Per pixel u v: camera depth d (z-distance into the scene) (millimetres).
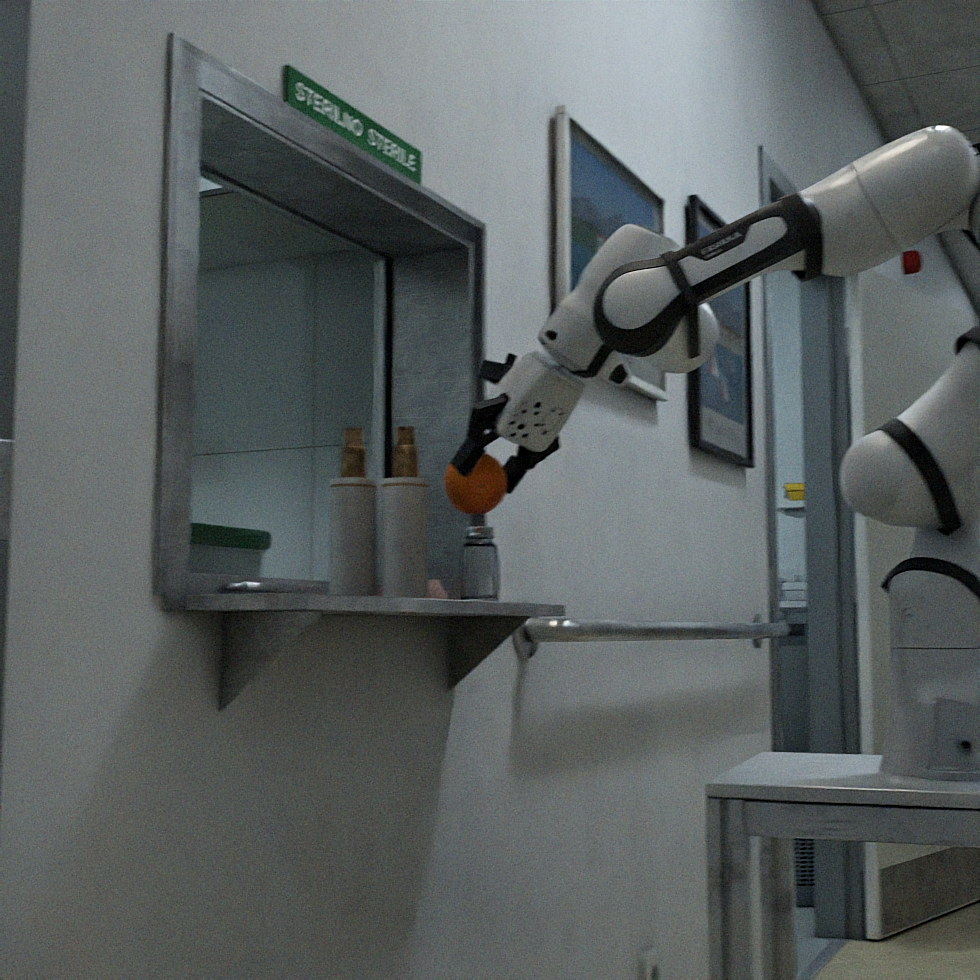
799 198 1395
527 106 2059
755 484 3174
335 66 1559
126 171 1224
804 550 5635
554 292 2121
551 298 2109
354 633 1538
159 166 1266
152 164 1257
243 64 1395
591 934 2134
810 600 4162
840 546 4152
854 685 4094
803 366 4242
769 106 3480
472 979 1760
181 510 1264
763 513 3229
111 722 1172
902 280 5381
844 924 4024
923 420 1488
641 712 2391
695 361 1526
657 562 2508
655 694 2463
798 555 5643
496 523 1891
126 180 1223
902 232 1396
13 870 1064
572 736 2102
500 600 1891
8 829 1062
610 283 1445
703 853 2678
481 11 1926
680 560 2633
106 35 1208
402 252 1872
